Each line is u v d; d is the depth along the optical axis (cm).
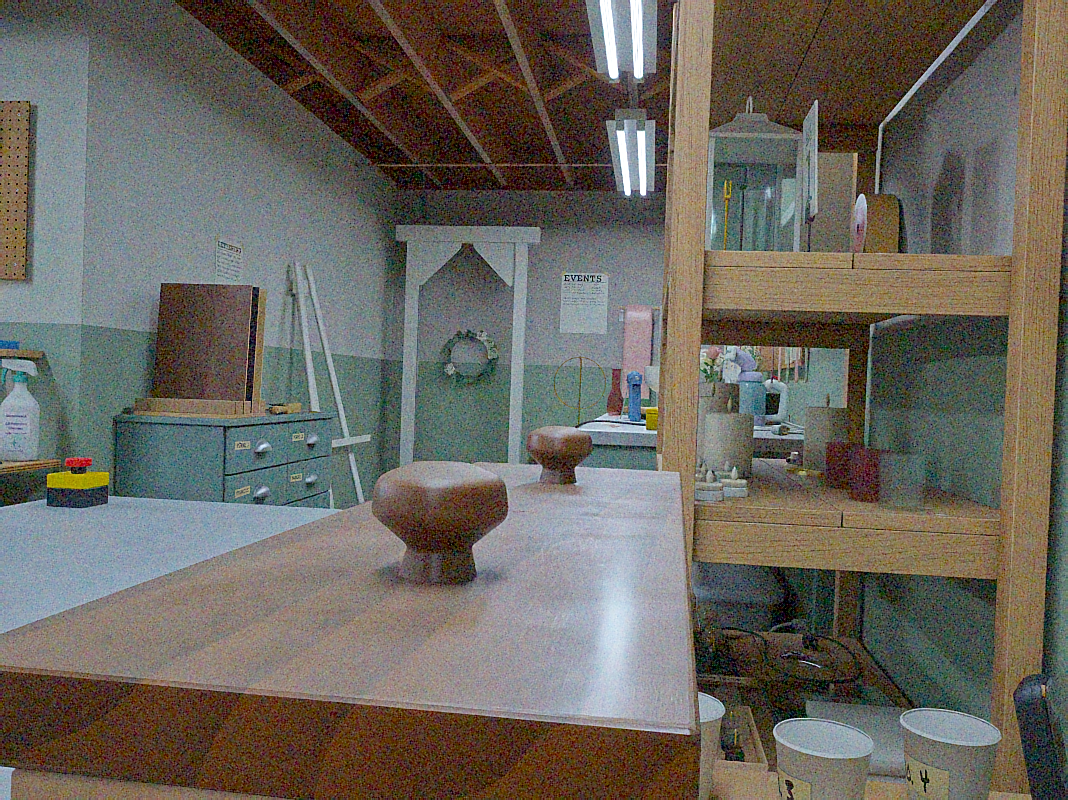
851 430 183.3
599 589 23.9
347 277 468.7
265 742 15.3
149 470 268.4
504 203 542.7
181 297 283.9
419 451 551.4
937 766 74.4
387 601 21.8
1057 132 96.9
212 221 324.3
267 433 291.7
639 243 533.0
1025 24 99.8
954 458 133.1
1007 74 118.4
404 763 15.0
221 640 18.1
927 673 141.7
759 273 104.7
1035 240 97.3
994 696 101.2
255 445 283.1
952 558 102.5
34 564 104.9
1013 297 100.2
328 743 15.2
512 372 514.0
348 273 470.0
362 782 15.1
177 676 15.8
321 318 409.6
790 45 140.5
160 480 268.0
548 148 546.8
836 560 104.1
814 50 142.1
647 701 15.4
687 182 101.9
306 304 414.9
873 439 181.6
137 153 276.1
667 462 102.6
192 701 15.5
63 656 16.7
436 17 356.6
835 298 103.7
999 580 101.0
